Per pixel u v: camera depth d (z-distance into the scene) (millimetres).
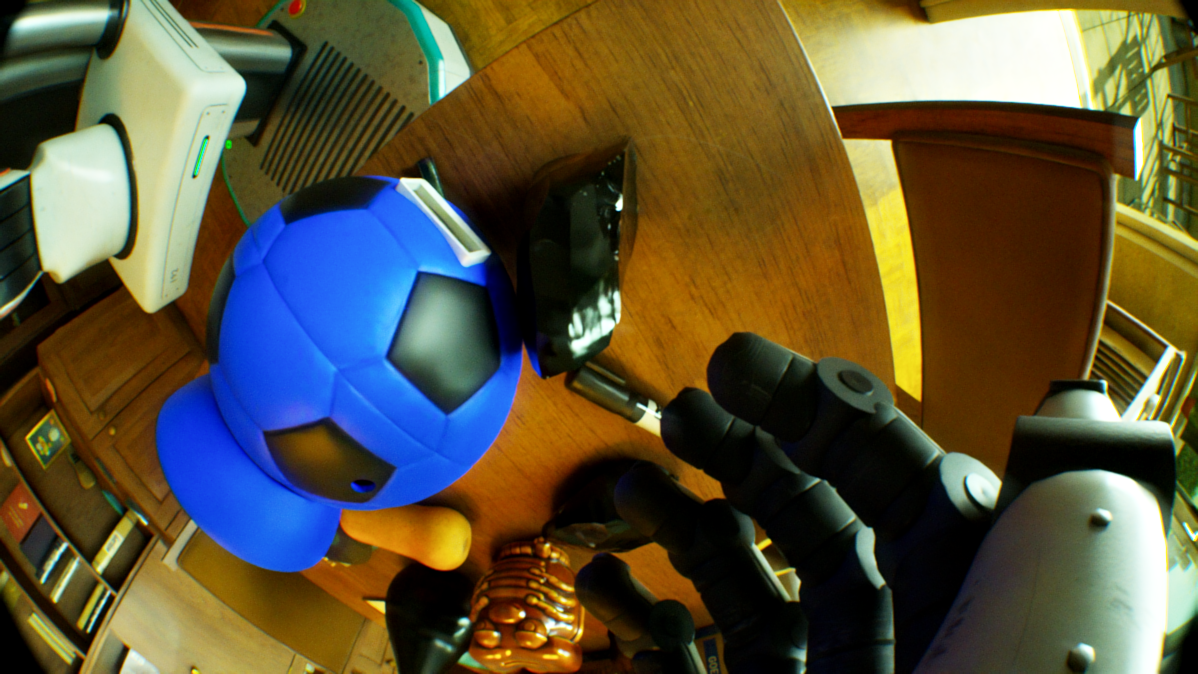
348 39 522
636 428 282
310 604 479
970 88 730
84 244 145
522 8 721
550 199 127
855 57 745
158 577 567
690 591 407
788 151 196
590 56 176
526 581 295
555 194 126
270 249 97
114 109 147
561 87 183
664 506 103
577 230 127
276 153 605
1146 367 544
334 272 100
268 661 765
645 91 184
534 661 252
